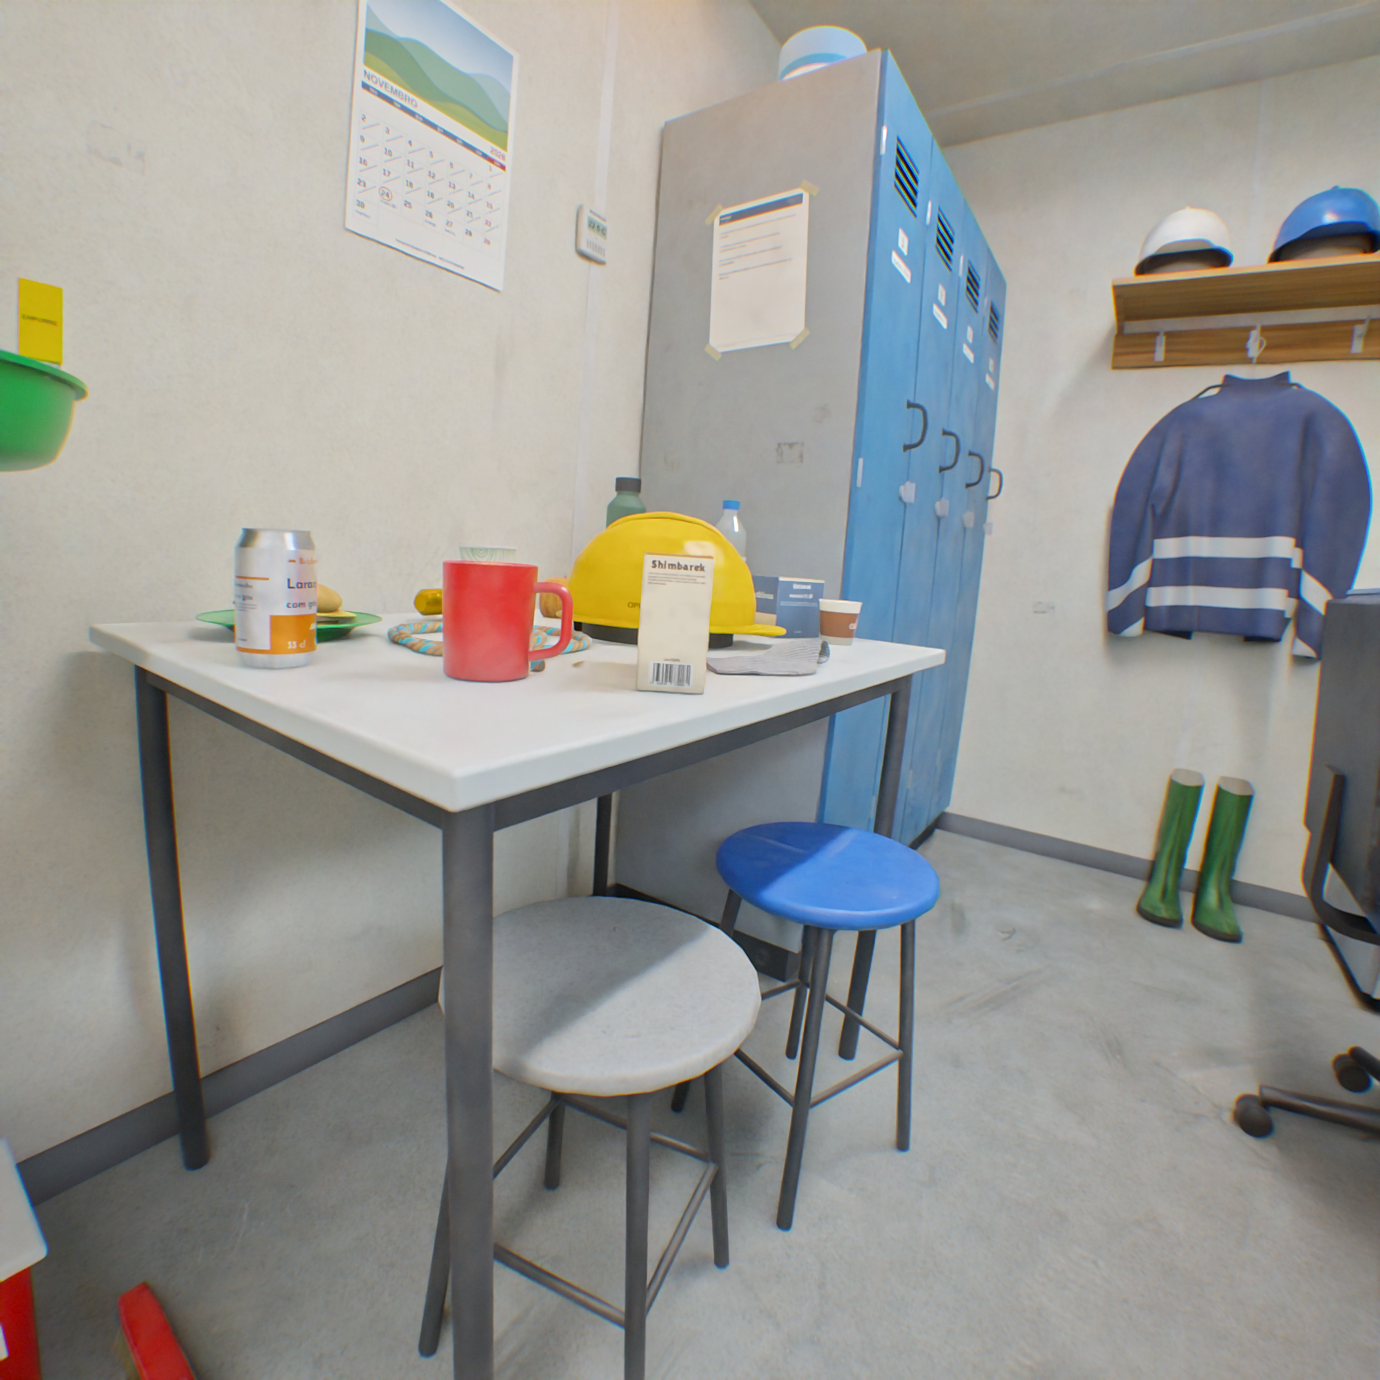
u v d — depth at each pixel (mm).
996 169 2048
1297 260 1500
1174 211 1786
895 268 1264
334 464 974
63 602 731
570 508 1381
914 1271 784
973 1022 1294
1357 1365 662
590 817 1571
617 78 1289
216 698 513
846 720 1353
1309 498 1606
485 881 411
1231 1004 1356
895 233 1244
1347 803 875
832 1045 1217
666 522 897
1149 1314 726
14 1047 735
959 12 1563
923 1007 1340
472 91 1038
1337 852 898
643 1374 558
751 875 886
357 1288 719
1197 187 1746
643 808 1590
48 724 734
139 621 799
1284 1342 689
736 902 970
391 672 582
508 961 656
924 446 1533
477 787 352
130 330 741
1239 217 1699
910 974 935
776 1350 688
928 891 860
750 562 1379
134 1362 596
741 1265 787
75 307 694
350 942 1104
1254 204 1674
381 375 1010
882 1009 1331
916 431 1474
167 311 768
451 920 409
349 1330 673
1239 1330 704
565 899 789
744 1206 872
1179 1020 1301
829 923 799
